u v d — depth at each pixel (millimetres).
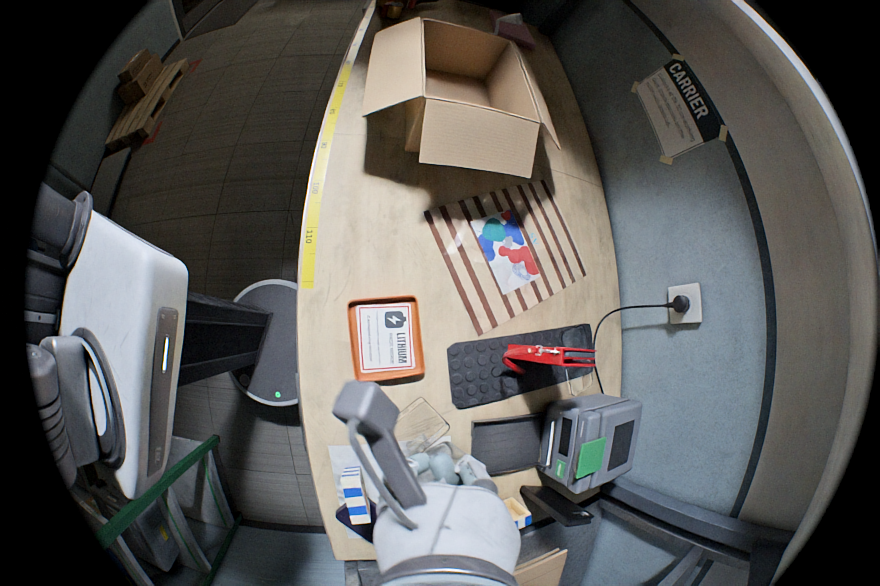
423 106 370
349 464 407
